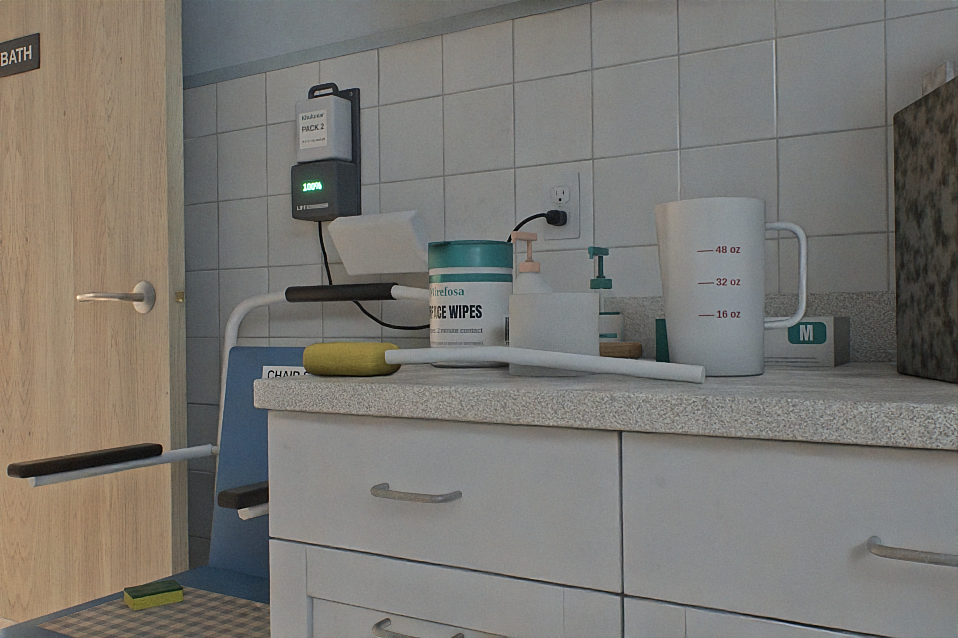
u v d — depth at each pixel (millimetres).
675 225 1021
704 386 870
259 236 1920
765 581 772
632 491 835
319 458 1039
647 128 1458
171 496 1789
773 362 1183
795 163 1336
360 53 1772
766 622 772
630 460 836
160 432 1802
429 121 1685
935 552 702
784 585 763
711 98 1402
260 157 1917
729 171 1388
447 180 1664
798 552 757
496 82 1608
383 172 1743
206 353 2009
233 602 1446
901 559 683
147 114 1817
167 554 1794
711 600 797
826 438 721
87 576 1917
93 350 1904
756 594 776
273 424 1077
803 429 730
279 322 1891
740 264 991
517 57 1585
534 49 1567
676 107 1432
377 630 951
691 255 1004
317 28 1841
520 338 1058
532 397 862
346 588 1019
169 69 1798
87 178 1911
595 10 1505
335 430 1026
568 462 870
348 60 1788
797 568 757
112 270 1872
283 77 1881
